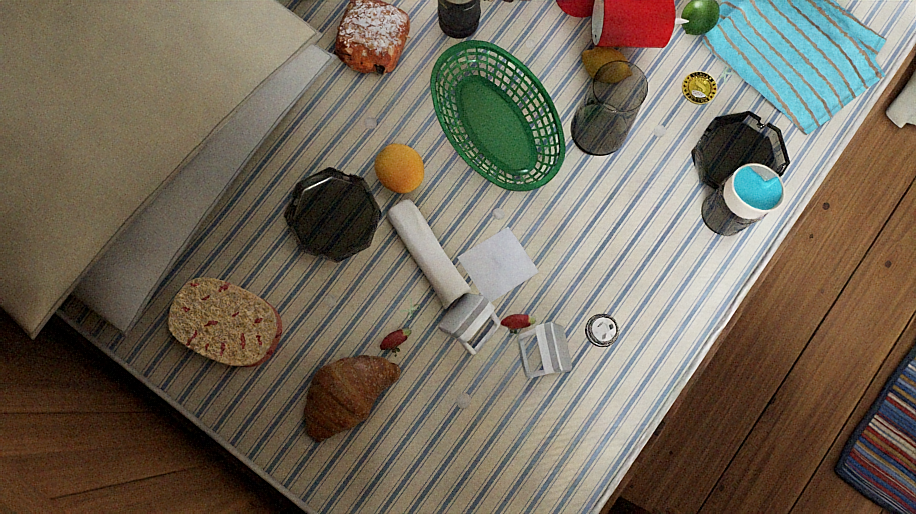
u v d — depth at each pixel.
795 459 1.473
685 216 1.044
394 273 1.028
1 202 0.772
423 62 1.088
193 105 0.816
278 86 0.994
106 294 0.938
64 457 0.703
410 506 0.971
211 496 0.889
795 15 1.091
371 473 0.978
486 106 1.073
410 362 1.005
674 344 1.013
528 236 1.040
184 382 1.002
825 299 1.535
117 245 0.934
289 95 1.005
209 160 0.967
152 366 1.006
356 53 1.051
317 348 1.009
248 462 0.981
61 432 0.753
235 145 0.978
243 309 0.978
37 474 0.634
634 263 1.032
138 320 1.015
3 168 0.767
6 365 0.820
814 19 1.091
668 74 1.086
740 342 1.518
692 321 1.019
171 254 0.963
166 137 0.811
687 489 1.462
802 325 1.525
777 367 1.508
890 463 1.464
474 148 1.062
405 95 1.080
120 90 0.786
